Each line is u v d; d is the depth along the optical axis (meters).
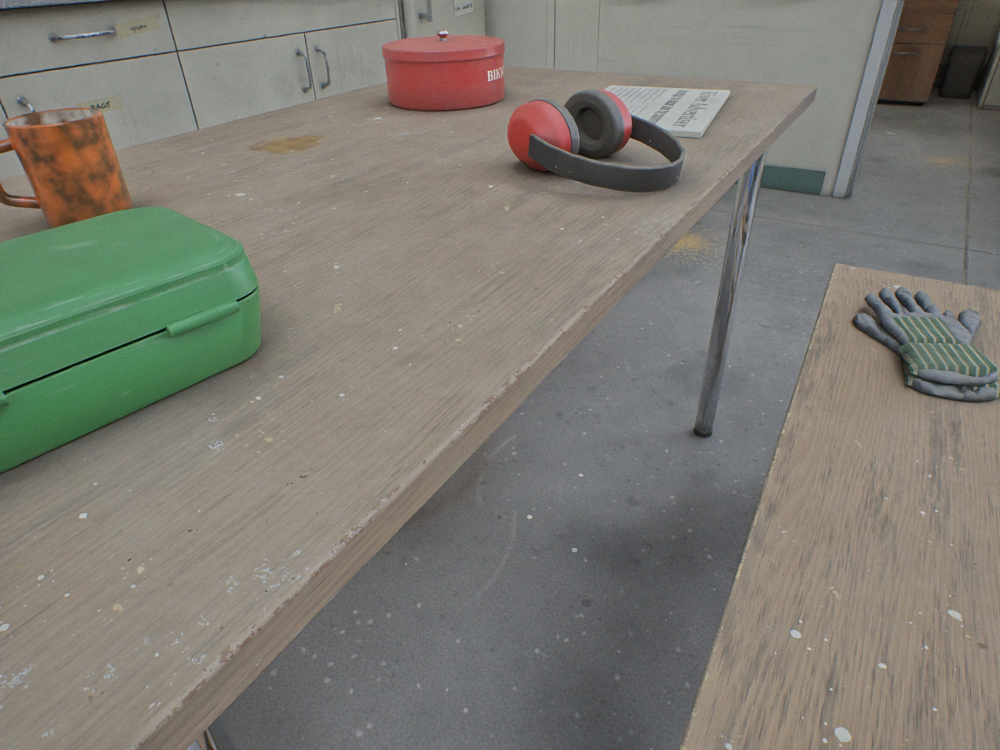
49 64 1.650
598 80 1.193
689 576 1.138
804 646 0.532
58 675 0.226
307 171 0.747
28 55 1.607
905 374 0.844
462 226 0.582
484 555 1.192
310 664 1.019
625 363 1.724
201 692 0.224
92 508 0.295
